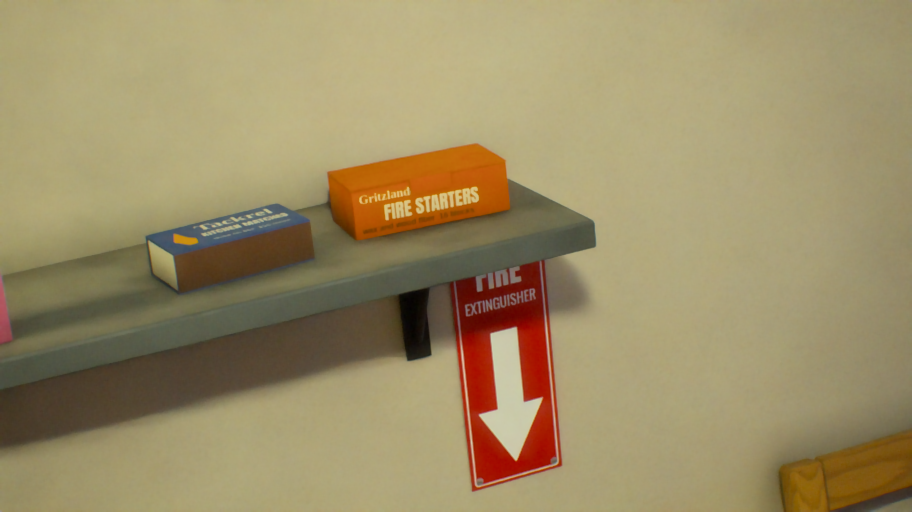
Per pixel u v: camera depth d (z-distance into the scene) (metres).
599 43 1.767
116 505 1.684
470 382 1.800
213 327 1.446
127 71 1.588
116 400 1.659
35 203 1.584
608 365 1.862
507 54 1.730
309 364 1.728
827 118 1.896
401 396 1.775
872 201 1.947
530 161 1.768
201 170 1.638
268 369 1.712
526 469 1.851
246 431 1.719
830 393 1.988
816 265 1.937
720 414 1.934
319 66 1.658
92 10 1.562
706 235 1.871
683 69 1.811
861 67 1.898
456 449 1.815
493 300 1.788
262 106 1.646
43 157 1.577
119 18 1.573
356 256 1.533
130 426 1.671
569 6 1.744
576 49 1.758
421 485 1.809
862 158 1.927
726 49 1.826
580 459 1.877
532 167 1.771
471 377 1.799
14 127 1.560
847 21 1.877
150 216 1.629
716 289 1.892
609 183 1.809
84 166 1.594
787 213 1.905
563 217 1.577
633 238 1.836
